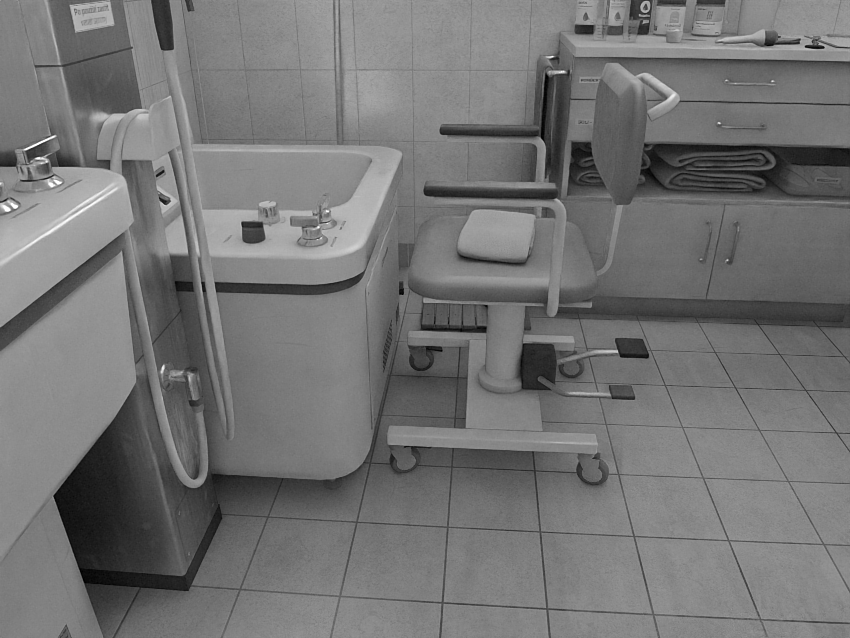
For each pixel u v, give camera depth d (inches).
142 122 38.40
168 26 36.73
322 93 96.37
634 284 87.90
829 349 84.47
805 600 51.35
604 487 62.83
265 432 57.34
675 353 83.91
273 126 99.12
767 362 81.88
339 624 50.00
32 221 27.83
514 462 66.06
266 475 60.09
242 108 98.24
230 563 55.12
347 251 49.73
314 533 58.02
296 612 50.94
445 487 63.01
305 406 55.73
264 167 76.53
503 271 57.76
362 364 56.64
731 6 86.98
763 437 69.09
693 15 87.86
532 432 62.10
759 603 51.21
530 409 65.25
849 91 74.95
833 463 65.37
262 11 91.88
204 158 76.62
